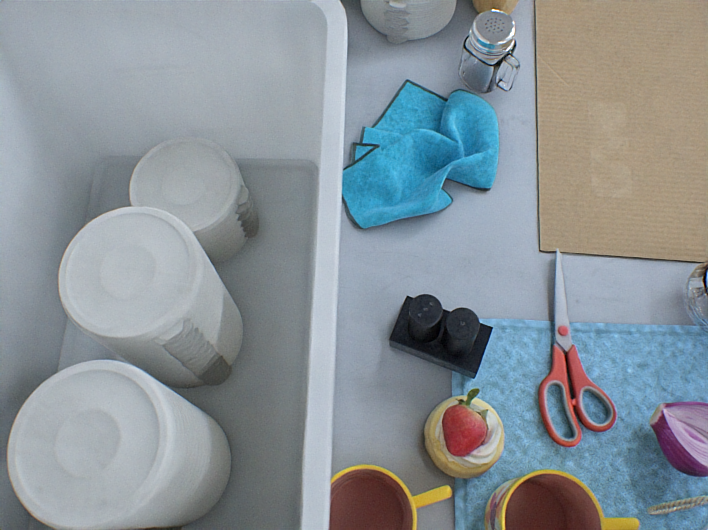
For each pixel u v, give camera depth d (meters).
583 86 0.827
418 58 0.847
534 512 0.641
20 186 0.635
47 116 0.682
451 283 0.741
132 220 0.547
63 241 0.711
